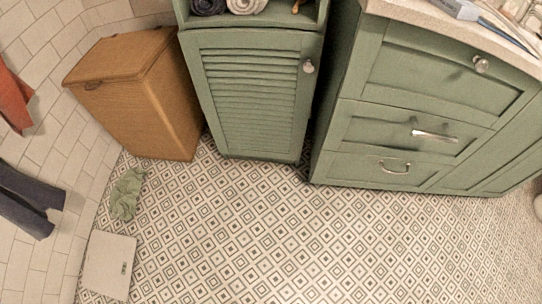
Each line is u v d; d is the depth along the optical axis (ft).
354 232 2.966
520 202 3.094
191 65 1.833
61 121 2.148
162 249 2.791
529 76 0.931
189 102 3.050
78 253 2.506
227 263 2.747
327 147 2.180
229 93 2.152
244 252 2.827
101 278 2.420
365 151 2.160
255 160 3.499
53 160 2.079
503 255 2.606
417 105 1.503
